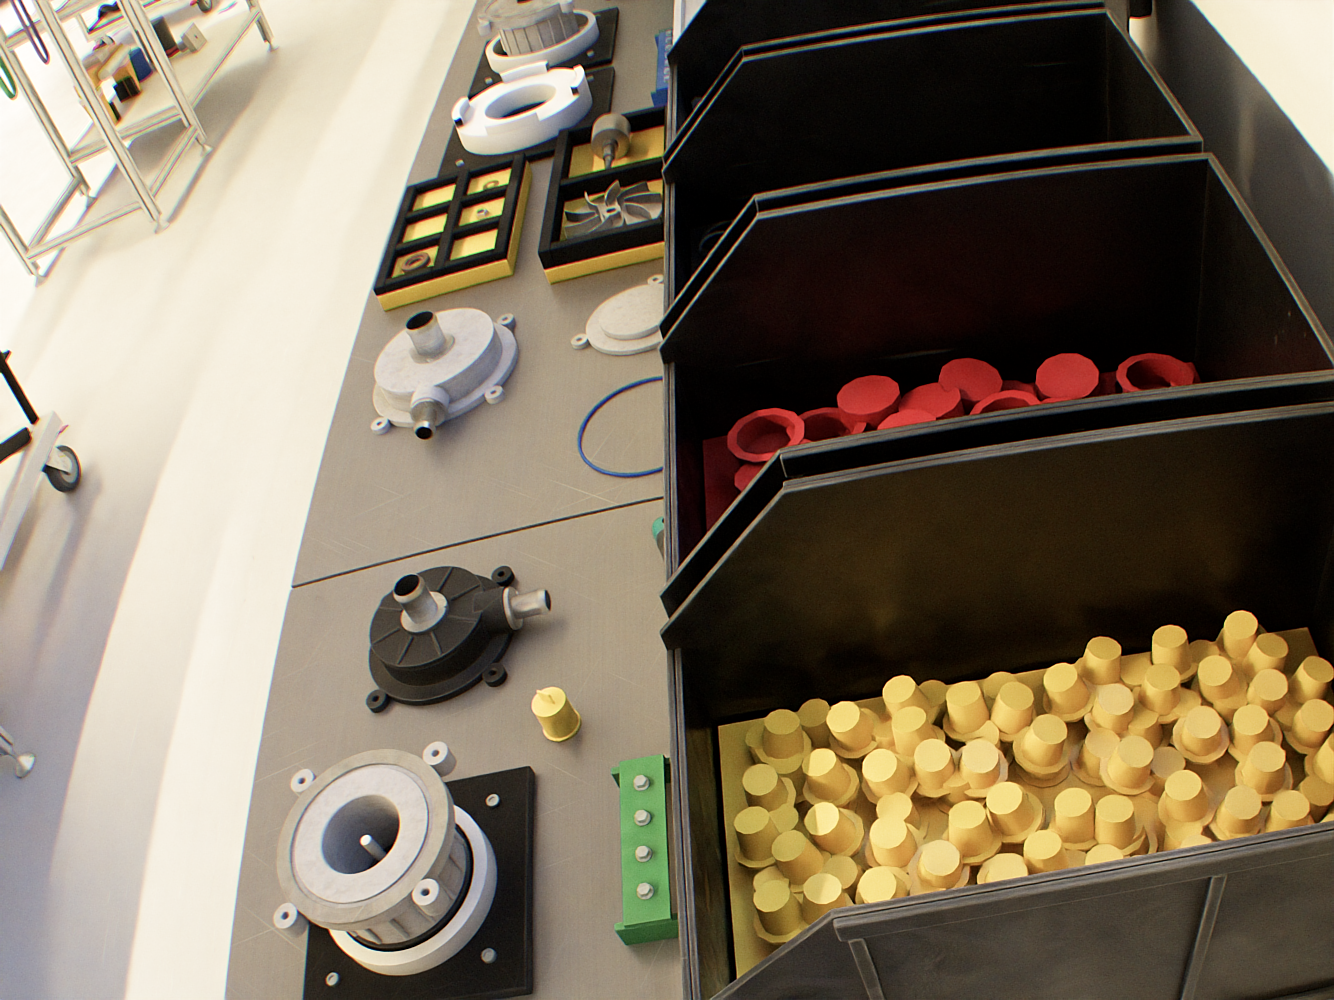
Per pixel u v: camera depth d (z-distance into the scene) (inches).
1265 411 13.96
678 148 21.72
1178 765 16.02
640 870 31.49
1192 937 12.88
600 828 33.65
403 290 47.68
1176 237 18.32
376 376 43.57
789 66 20.49
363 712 36.78
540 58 58.44
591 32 59.49
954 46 20.53
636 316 44.56
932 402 19.33
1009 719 16.37
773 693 17.36
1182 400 14.28
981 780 16.05
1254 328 17.02
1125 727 16.42
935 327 19.46
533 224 50.40
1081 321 19.70
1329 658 17.01
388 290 47.49
